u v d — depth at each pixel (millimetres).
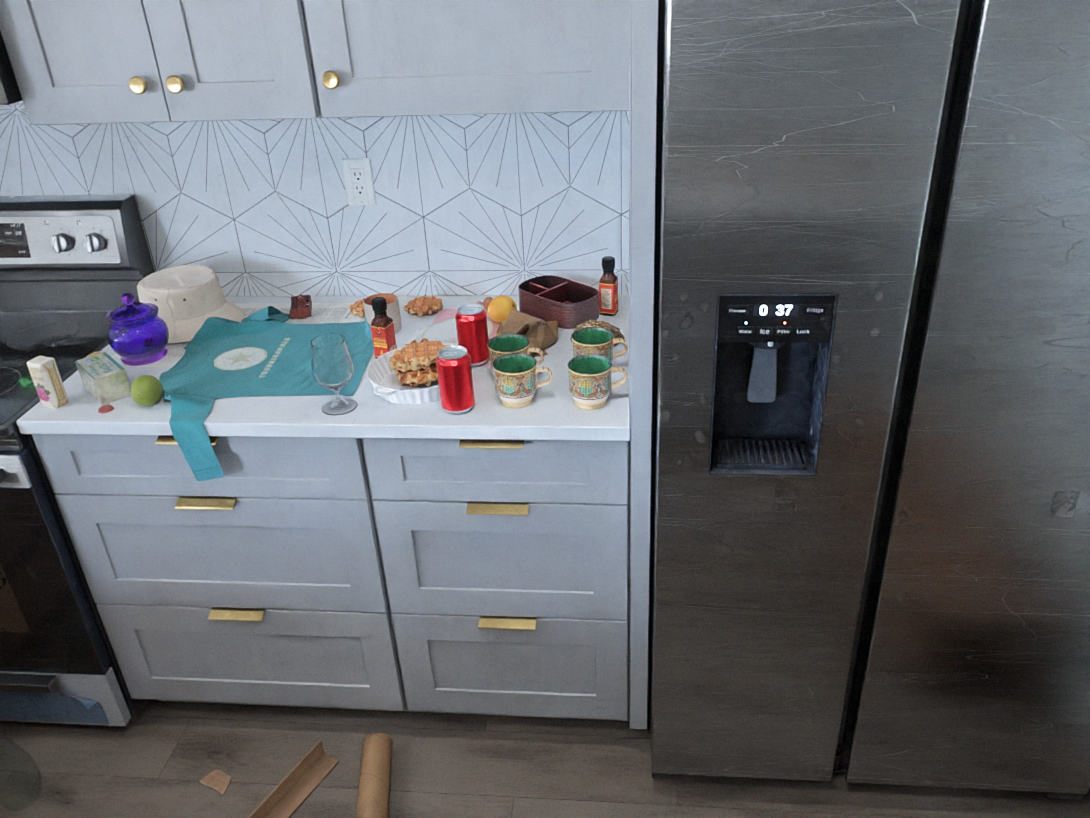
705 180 1315
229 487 1834
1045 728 1784
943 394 1448
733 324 1423
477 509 1783
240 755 2158
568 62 1659
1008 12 1172
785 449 1618
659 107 1634
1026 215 1297
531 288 2166
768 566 1649
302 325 2128
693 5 1202
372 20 1654
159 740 2208
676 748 1908
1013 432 1470
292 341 2050
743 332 1426
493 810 1998
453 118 2044
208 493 1846
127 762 2154
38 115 1792
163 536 1923
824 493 1561
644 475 1704
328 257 2240
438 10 1635
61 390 1811
